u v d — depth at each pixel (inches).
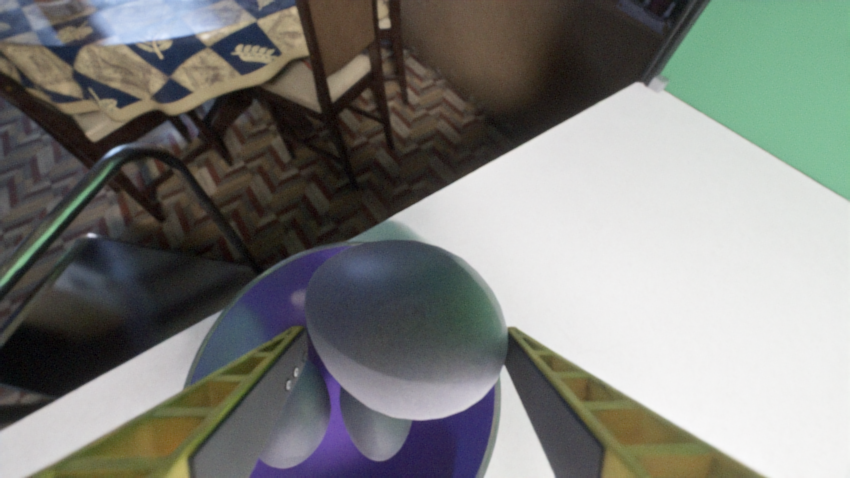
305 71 48.43
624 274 14.50
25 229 55.23
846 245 15.49
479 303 3.68
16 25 33.09
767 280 14.48
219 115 63.41
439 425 10.17
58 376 36.43
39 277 50.94
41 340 38.34
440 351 3.33
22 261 14.86
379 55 49.41
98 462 1.97
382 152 65.86
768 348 12.98
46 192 59.20
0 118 68.64
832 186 17.09
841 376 12.50
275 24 36.16
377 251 4.06
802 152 17.38
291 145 61.64
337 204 59.11
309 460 9.98
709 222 16.01
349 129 69.04
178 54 33.90
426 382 3.35
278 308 11.48
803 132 16.97
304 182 61.53
